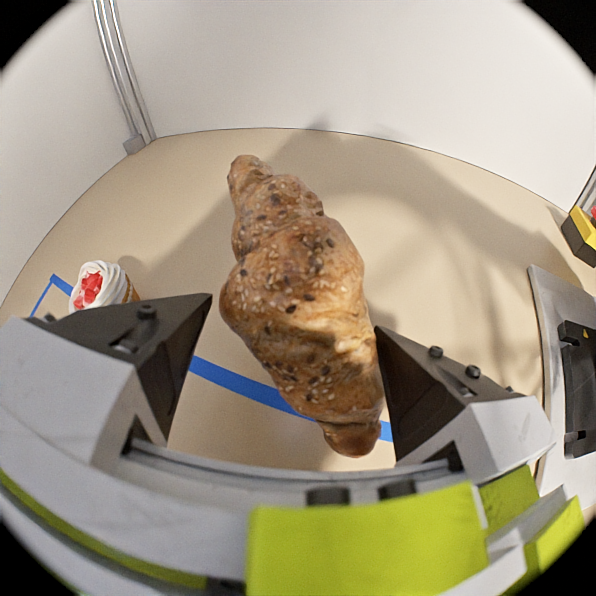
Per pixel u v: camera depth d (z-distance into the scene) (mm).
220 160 324
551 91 115
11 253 226
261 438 133
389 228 220
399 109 286
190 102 366
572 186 206
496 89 179
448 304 172
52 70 135
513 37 87
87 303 139
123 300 160
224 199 263
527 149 223
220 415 141
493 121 224
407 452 64
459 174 282
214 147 359
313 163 295
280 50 252
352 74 262
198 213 253
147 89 340
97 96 274
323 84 291
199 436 133
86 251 245
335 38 215
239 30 224
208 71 301
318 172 281
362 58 233
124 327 51
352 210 236
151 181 319
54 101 187
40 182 247
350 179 269
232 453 127
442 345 155
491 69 157
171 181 307
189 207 262
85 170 341
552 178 227
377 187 259
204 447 129
